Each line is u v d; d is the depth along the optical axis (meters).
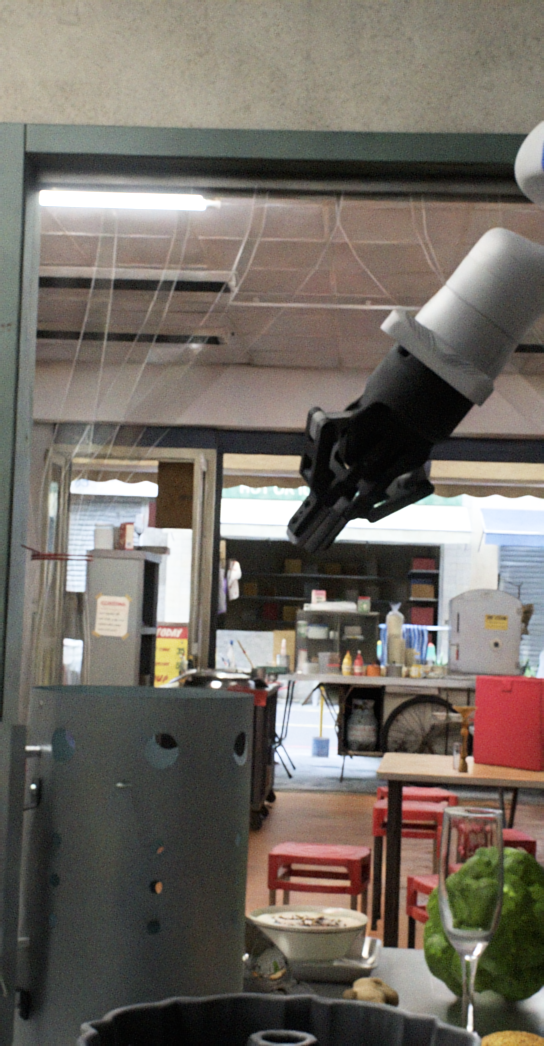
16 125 3.394
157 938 1.250
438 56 3.364
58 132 3.389
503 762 5.135
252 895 6.971
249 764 1.329
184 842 1.261
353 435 1.193
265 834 8.943
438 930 1.608
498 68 3.356
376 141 3.349
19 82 3.412
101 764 1.255
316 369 11.010
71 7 3.415
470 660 12.033
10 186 3.387
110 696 1.257
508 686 5.132
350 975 1.640
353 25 3.378
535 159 1.131
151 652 9.417
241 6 3.394
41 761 1.299
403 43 3.370
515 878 1.599
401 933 6.260
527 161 1.143
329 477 1.227
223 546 11.876
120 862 1.249
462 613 12.056
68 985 1.252
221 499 11.442
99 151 3.381
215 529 11.430
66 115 3.403
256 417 11.015
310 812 10.046
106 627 8.773
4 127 3.395
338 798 10.903
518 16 3.359
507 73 3.354
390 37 3.372
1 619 3.337
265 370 11.030
